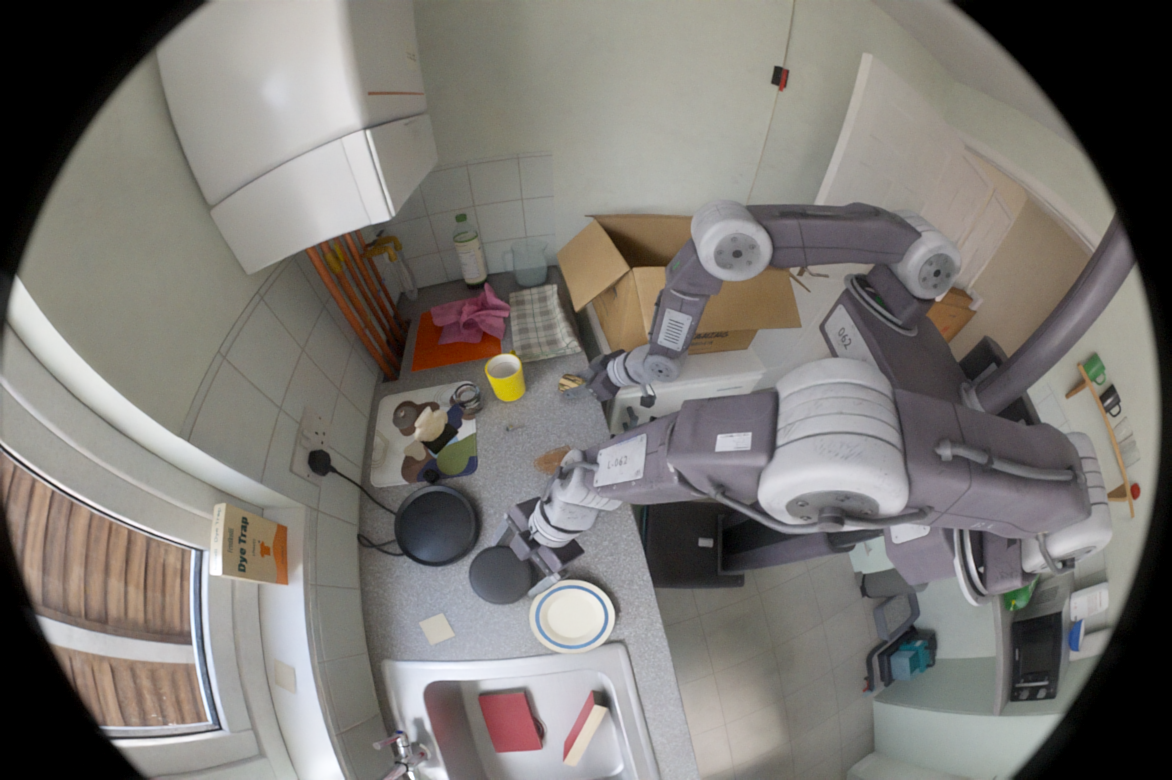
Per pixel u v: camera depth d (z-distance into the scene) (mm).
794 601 1210
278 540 373
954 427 99
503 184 770
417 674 421
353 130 211
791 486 133
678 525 1233
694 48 397
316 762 167
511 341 870
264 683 229
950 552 139
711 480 186
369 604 491
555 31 352
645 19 318
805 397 146
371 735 293
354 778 177
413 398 763
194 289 204
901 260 232
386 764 264
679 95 553
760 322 666
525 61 430
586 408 751
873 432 112
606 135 675
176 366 190
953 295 1165
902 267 238
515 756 428
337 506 526
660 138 692
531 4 262
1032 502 52
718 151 730
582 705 518
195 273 199
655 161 767
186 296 192
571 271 783
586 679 557
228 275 268
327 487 508
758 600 1235
